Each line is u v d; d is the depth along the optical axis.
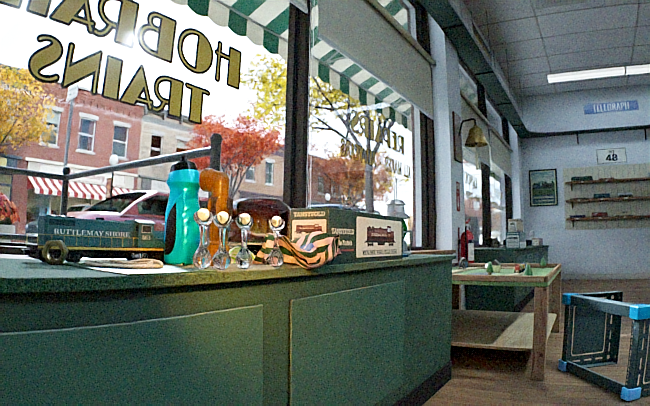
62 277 0.494
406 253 1.794
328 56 4.735
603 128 6.234
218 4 3.455
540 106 7.010
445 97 3.492
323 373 0.996
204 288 0.719
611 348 1.878
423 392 1.548
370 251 1.242
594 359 1.871
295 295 0.932
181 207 0.896
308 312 0.959
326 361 1.010
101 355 0.540
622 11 4.037
